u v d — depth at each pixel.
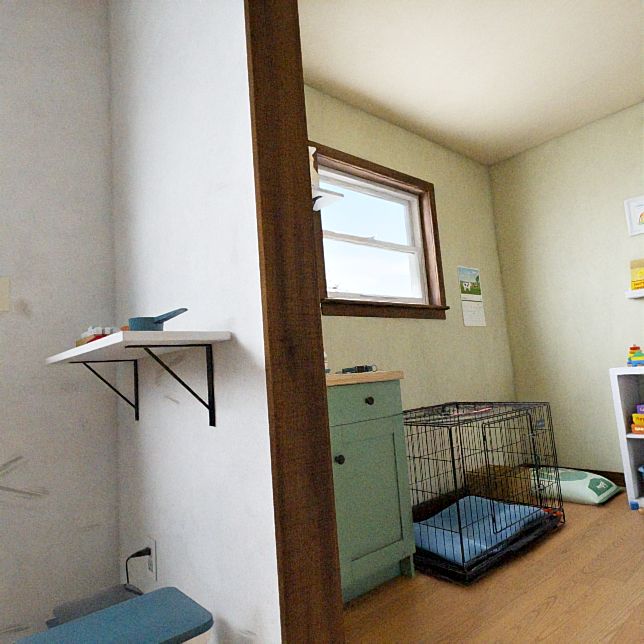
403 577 1.934
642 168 2.952
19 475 1.456
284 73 1.066
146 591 1.414
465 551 1.959
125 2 1.692
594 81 2.700
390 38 2.223
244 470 1.003
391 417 1.948
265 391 0.948
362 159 2.733
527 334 3.491
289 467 0.925
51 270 1.595
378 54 2.330
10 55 1.605
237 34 1.067
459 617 1.597
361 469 1.806
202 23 1.206
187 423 1.222
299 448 0.948
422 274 3.121
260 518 0.952
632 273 2.948
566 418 3.267
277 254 0.980
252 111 1.002
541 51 2.400
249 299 1.002
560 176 3.334
